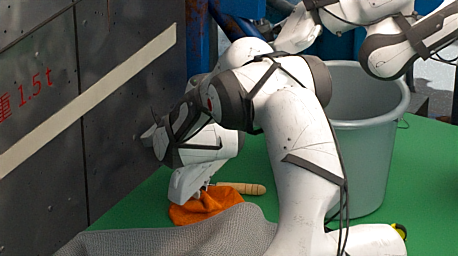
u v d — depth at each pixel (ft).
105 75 11.076
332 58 15.214
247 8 11.753
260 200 9.563
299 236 6.838
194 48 12.244
